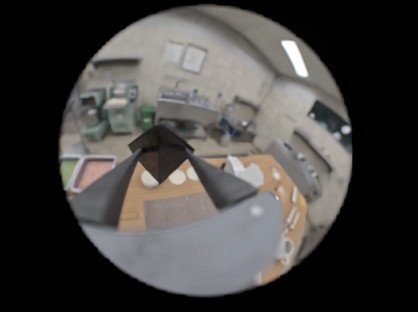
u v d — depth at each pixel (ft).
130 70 3.371
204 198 1.312
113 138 4.285
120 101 3.247
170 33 2.612
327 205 2.810
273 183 2.152
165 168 0.479
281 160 5.755
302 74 3.577
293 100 5.786
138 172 1.223
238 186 0.232
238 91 7.196
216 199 0.229
